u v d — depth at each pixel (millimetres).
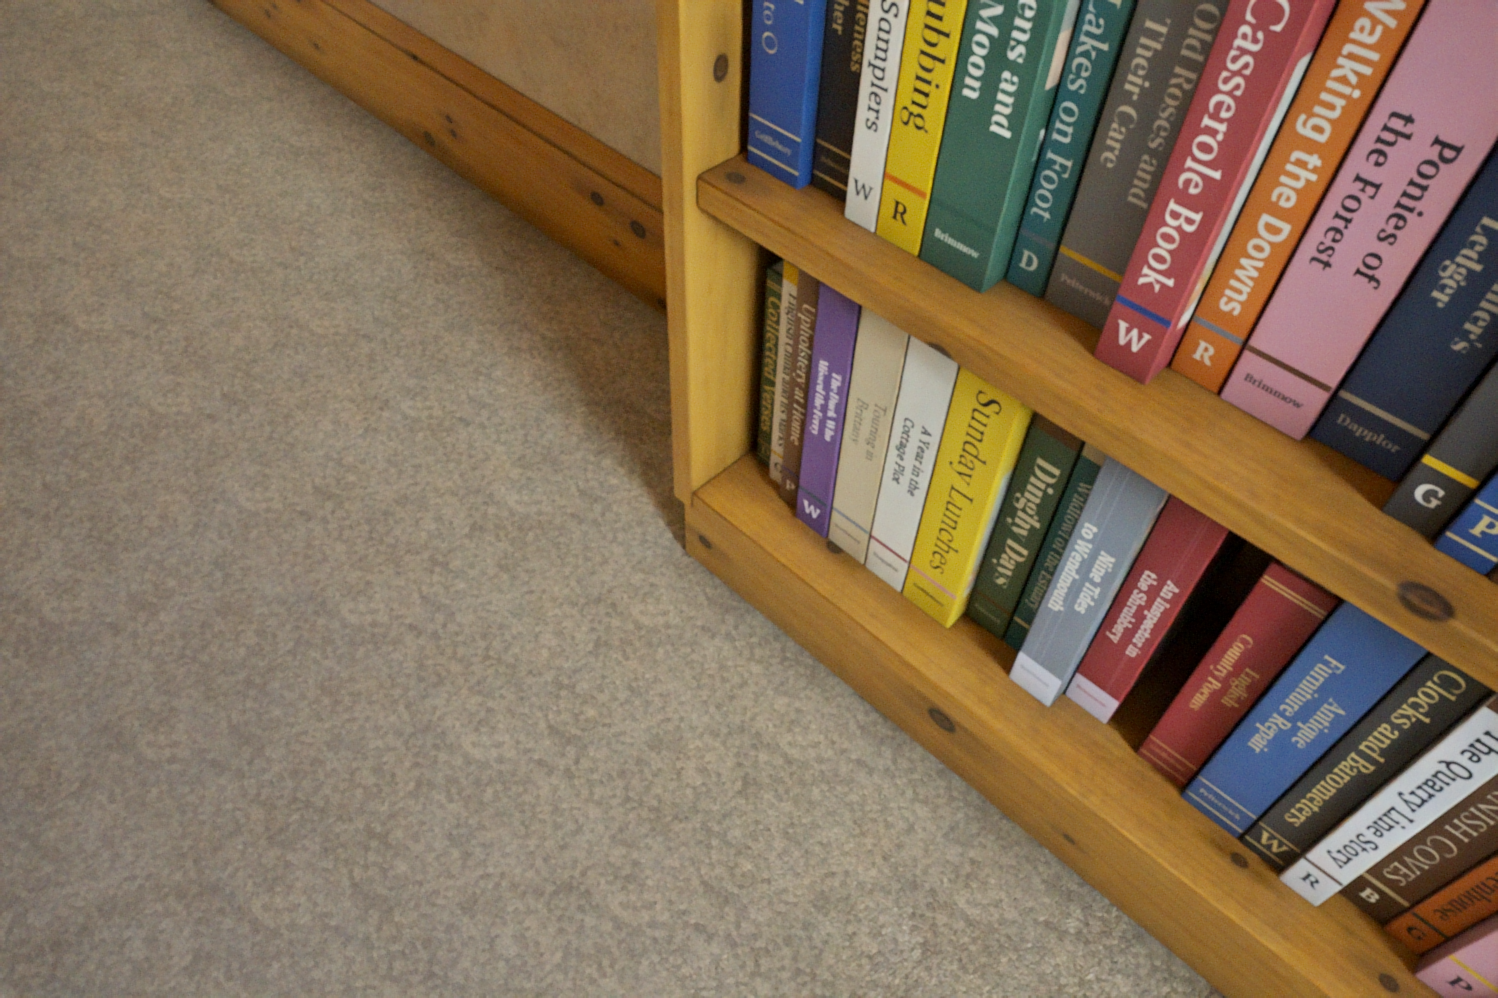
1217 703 549
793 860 674
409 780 699
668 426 930
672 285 613
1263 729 527
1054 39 402
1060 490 557
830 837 685
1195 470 424
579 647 774
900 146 480
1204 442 434
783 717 742
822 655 762
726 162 562
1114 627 580
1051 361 464
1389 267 372
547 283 1058
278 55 1347
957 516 604
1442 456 382
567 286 1056
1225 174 377
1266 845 574
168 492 857
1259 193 391
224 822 675
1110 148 425
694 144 538
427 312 1020
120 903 639
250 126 1232
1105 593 547
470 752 715
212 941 627
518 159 1066
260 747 711
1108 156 428
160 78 1297
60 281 1030
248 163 1180
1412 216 357
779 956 634
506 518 853
